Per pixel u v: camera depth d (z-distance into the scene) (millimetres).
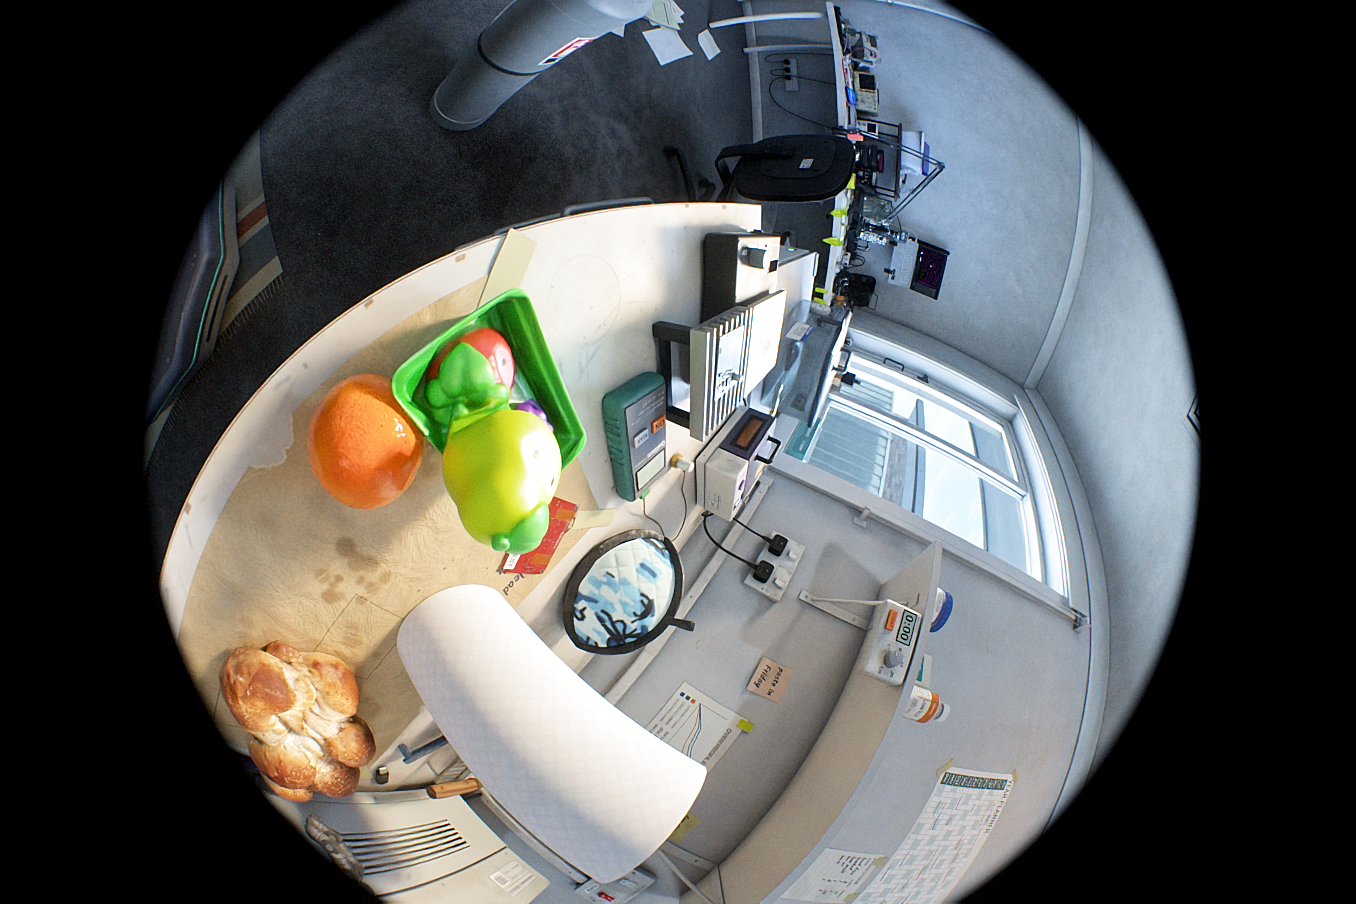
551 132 547
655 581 349
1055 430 760
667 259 252
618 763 112
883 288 1560
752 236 275
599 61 418
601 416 274
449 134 332
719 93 863
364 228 322
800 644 499
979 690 299
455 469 95
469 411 113
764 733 384
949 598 375
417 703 164
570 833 66
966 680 332
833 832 126
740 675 472
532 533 99
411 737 154
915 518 638
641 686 469
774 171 635
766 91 947
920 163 717
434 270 107
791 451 876
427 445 144
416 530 151
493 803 244
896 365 1387
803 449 870
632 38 379
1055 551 443
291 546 69
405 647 138
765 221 1045
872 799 223
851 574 586
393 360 108
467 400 115
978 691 298
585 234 173
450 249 559
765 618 548
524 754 101
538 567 272
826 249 1638
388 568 135
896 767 259
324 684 62
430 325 119
